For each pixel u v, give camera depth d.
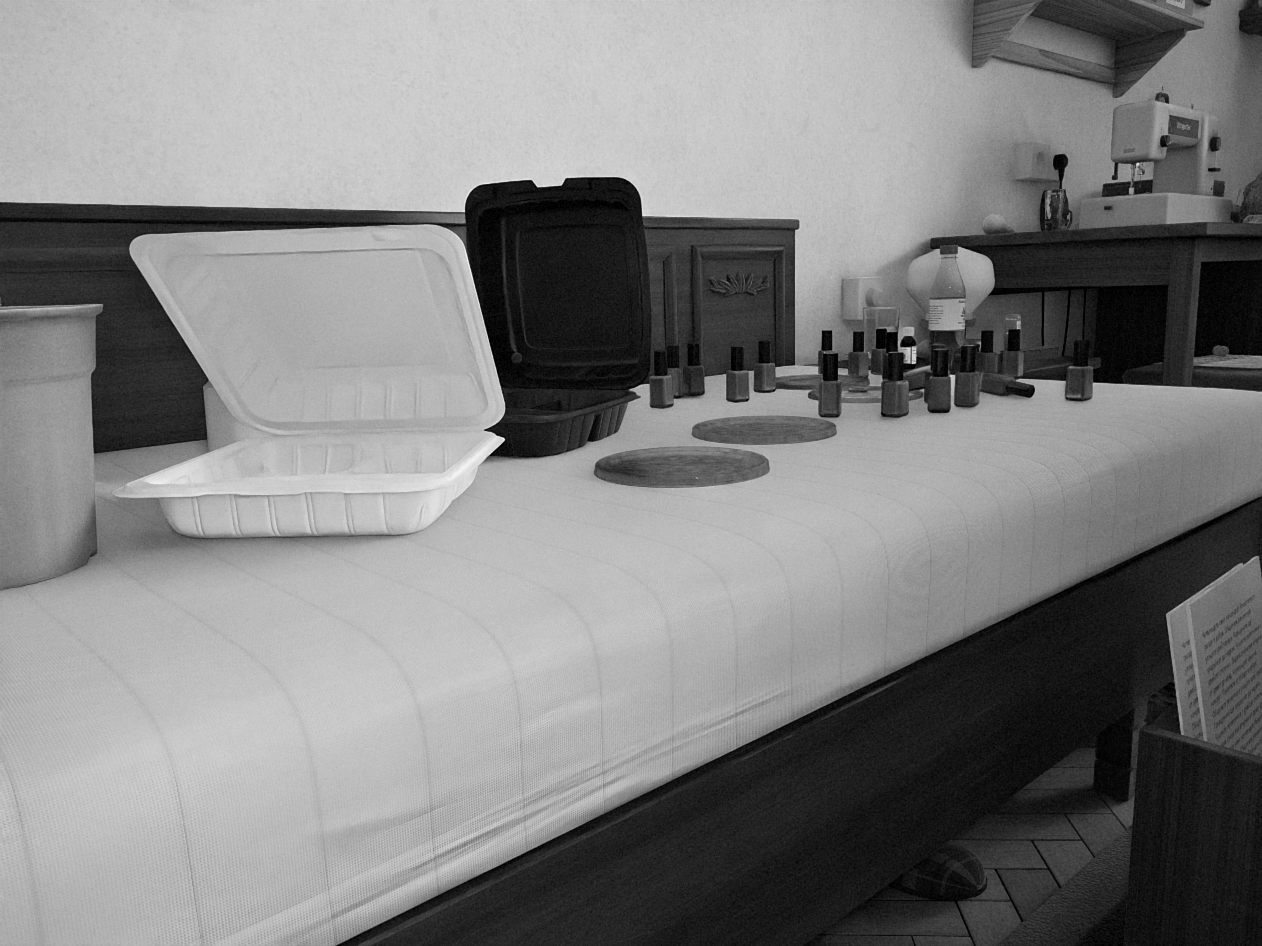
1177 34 2.546
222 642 0.472
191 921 0.391
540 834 0.508
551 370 1.177
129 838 0.373
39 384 0.566
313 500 0.650
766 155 1.817
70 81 1.077
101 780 0.372
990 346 1.440
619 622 0.535
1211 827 0.837
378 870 0.446
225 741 0.402
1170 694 1.532
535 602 0.528
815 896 0.718
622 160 1.596
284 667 0.446
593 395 1.117
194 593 0.554
